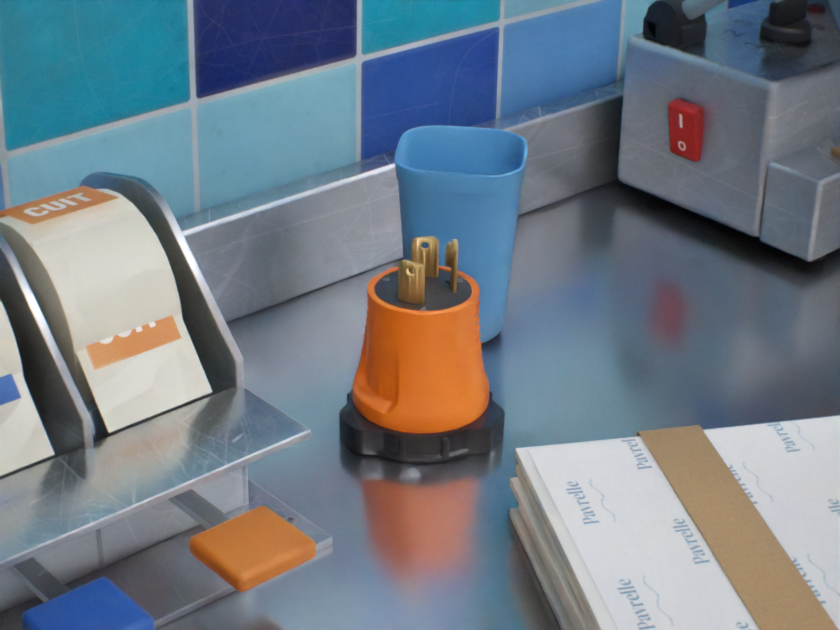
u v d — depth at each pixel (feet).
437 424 2.357
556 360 2.659
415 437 2.357
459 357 2.345
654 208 3.226
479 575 2.131
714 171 3.057
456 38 2.965
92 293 2.055
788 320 2.803
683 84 3.048
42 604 1.877
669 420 2.495
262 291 2.775
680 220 3.176
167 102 2.570
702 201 3.103
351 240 2.878
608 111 3.242
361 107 2.866
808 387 2.593
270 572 1.970
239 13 2.603
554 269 2.965
